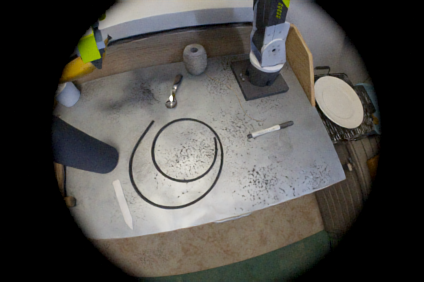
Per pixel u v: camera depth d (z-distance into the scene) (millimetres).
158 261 924
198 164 345
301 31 471
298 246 987
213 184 323
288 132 385
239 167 347
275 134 381
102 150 282
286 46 465
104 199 305
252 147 365
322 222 1056
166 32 367
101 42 164
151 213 302
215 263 941
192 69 412
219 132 377
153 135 366
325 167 354
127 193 314
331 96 528
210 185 329
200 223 300
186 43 403
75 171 322
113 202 304
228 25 387
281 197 325
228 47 448
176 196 318
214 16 335
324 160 361
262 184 334
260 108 408
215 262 943
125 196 311
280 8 214
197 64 397
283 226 1046
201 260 945
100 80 424
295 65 448
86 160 242
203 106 402
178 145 360
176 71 444
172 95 400
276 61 343
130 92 410
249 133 379
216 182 326
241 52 477
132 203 307
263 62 334
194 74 436
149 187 321
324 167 354
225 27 383
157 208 306
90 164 256
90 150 246
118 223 289
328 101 518
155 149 354
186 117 388
